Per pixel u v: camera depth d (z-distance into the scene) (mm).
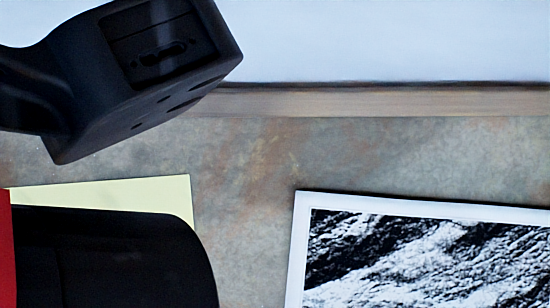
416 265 976
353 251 972
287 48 955
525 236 972
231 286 981
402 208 962
